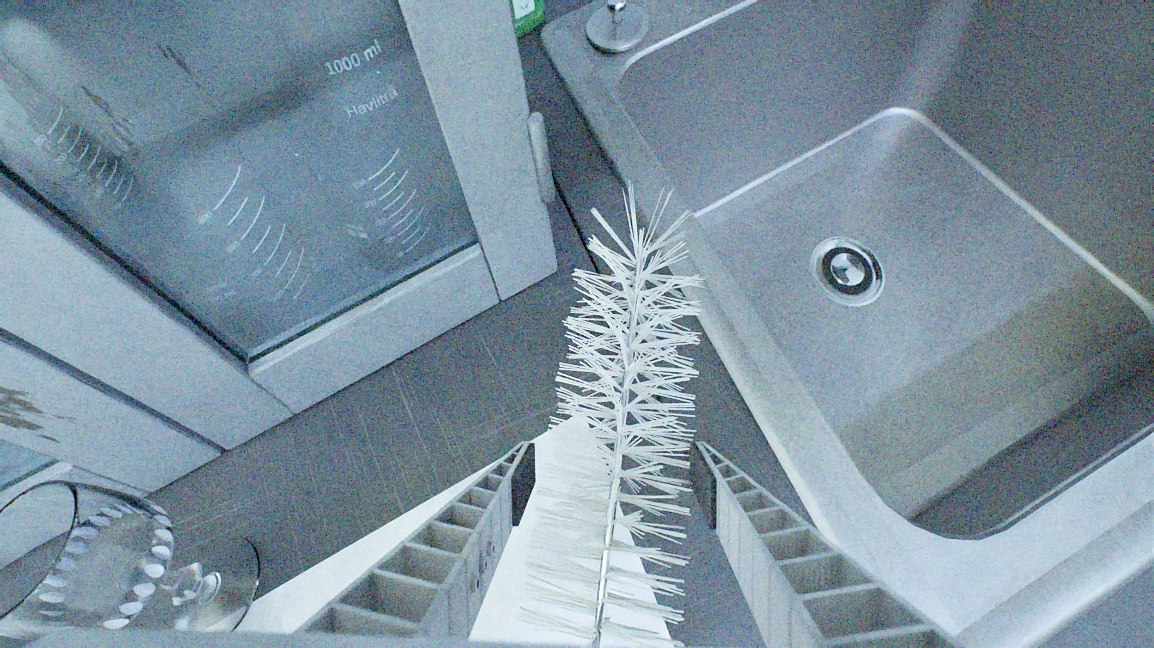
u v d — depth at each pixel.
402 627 0.072
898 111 0.687
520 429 0.305
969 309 0.540
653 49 0.462
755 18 0.491
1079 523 0.242
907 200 0.617
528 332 0.336
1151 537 0.235
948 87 0.633
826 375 0.526
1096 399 0.476
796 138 0.644
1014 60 0.559
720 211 0.647
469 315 0.341
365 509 0.294
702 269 0.338
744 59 0.518
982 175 0.620
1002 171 0.604
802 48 0.546
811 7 0.514
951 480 0.464
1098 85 0.501
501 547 0.120
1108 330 0.511
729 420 0.291
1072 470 0.265
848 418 0.502
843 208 0.624
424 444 0.309
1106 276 0.537
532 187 0.290
